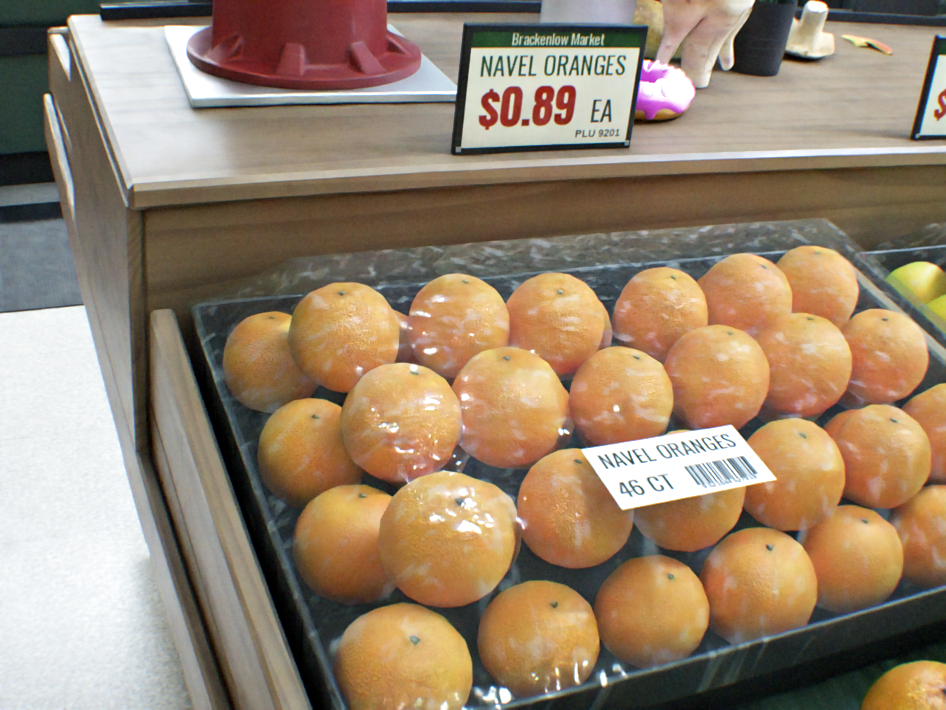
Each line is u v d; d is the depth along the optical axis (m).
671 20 1.084
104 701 1.590
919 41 1.466
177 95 0.963
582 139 0.926
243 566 0.649
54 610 1.738
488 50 0.859
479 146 0.895
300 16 0.974
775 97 1.134
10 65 2.912
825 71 1.253
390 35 1.047
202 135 0.883
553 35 0.873
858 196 1.062
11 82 2.933
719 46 1.105
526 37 0.866
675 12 1.076
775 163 0.987
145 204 0.797
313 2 0.970
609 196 0.957
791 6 1.165
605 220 0.967
